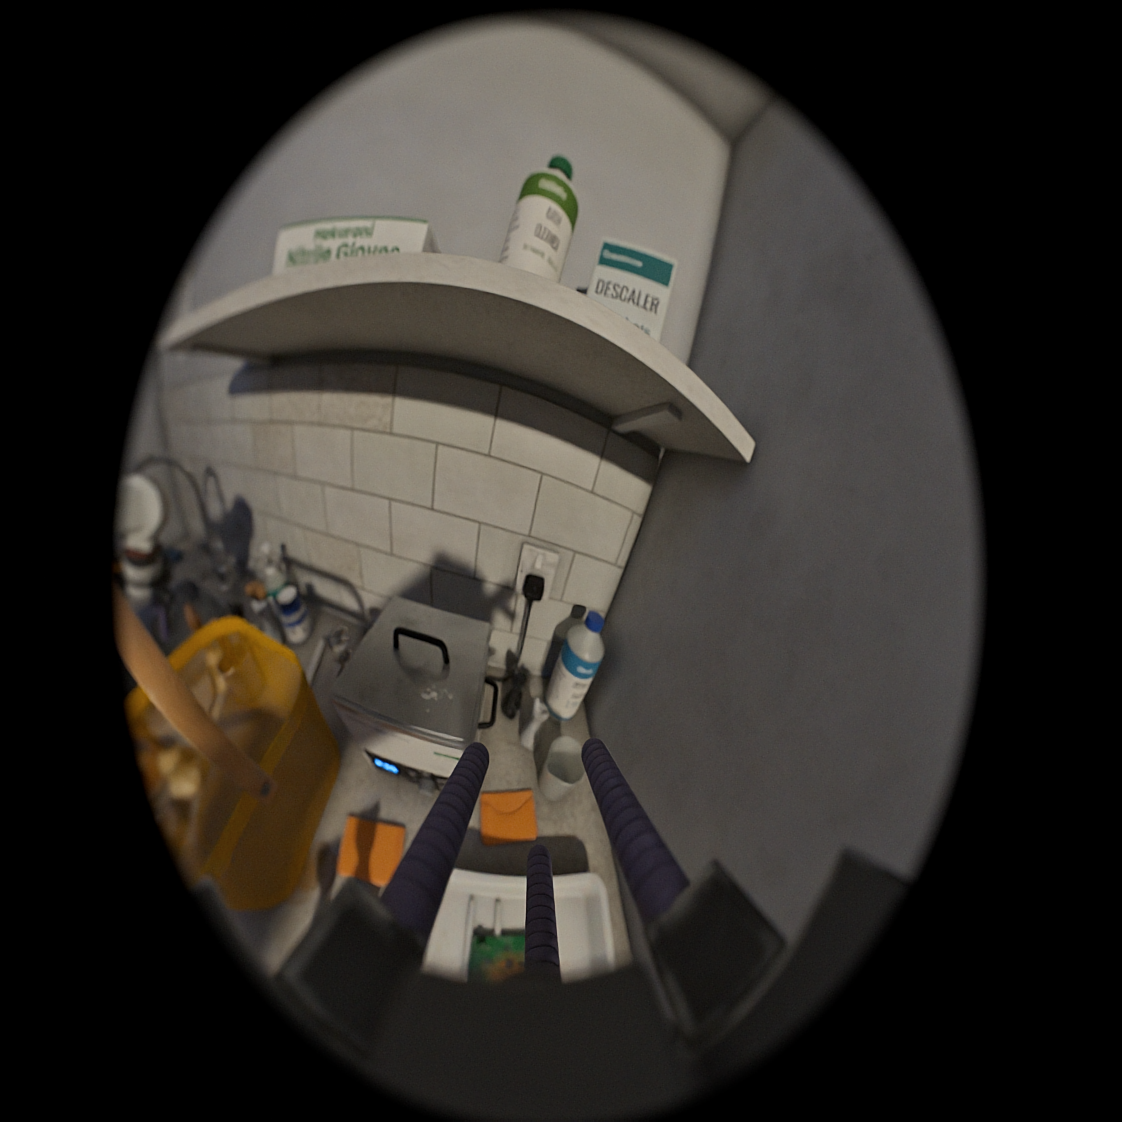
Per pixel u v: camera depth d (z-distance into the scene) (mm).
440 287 96
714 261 176
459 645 277
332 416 236
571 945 139
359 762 227
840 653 70
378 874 134
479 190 134
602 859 242
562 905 181
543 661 520
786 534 127
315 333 126
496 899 171
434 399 269
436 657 247
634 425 255
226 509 209
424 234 93
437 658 247
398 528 345
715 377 215
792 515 121
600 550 409
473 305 118
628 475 353
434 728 181
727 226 129
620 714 350
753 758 120
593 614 382
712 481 227
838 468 76
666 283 144
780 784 88
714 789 147
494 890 175
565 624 477
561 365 198
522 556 380
